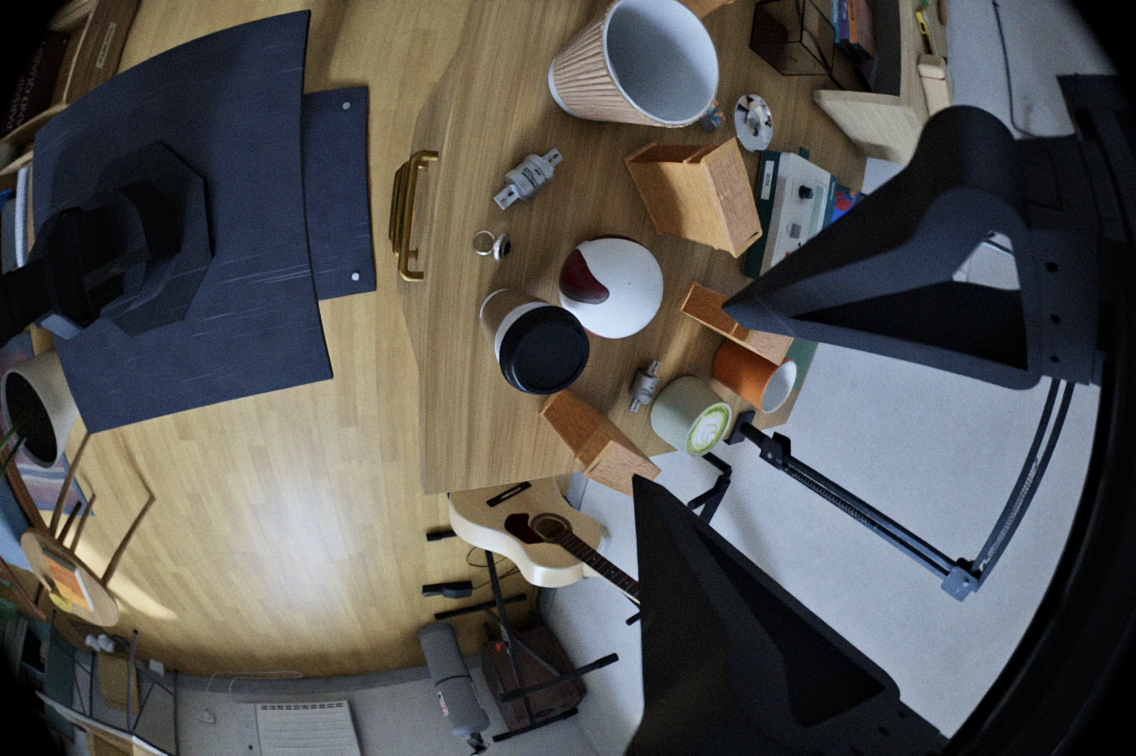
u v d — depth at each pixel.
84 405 0.219
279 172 0.282
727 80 0.327
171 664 0.967
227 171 0.250
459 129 0.255
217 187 0.251
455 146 0.260
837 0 0.301
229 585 1.041
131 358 0.255
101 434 0.590
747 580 0.065
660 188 0.316
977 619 0.319
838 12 0.312
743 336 0.365
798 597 0.703
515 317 0.258
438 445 0.377
